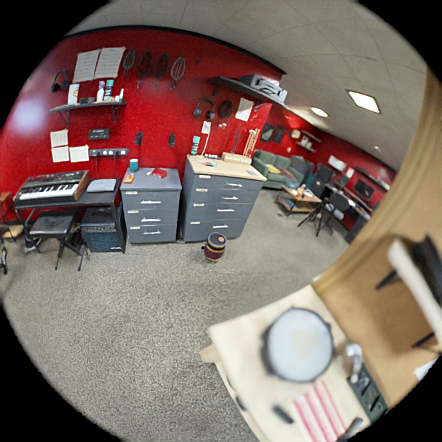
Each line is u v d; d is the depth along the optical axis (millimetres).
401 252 208
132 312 884
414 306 206
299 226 2711
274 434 111
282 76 1276
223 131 1412
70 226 747
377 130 1189
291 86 1497
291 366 271
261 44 704
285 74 1173
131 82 751
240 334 393
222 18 424
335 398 193
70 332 475
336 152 3497
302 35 423
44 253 737
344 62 486
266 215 2644
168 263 1370
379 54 211
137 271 1176
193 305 1129
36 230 508
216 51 825
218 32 618
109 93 678
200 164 1260
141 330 807
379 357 250
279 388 255
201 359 788
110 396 286
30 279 464
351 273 469
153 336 809
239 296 1326
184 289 1219
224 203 1471
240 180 1370
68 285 729
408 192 272
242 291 1379
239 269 1584
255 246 1943
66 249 939
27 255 559
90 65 433
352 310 438
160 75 791
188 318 1025
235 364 310
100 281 936
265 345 334
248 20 416
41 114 377
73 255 947
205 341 913
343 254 508
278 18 333
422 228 230
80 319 606
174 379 603
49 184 630
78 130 744
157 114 1049
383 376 179
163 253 1437
